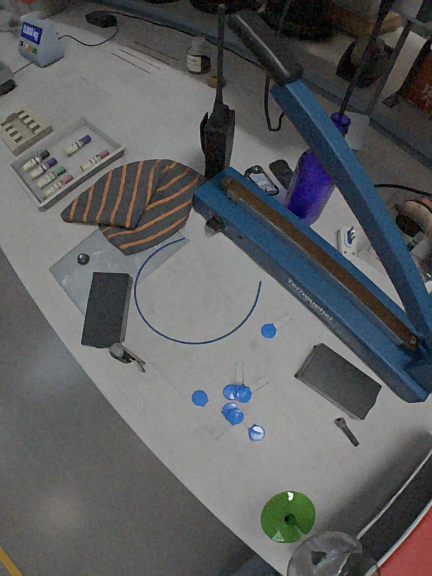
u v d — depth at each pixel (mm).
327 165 265
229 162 516
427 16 190
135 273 457
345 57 617
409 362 358
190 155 546
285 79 225
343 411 380
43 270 460
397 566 192
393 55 458
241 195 429
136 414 382
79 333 423
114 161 544
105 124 587
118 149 522
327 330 423
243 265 461
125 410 384
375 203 262
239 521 330
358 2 686
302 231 430
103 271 458
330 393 367
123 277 425
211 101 611
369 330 375
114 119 593
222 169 477
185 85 637
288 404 386
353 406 360
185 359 410
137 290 447
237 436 372
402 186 518
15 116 607
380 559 202
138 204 472
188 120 586
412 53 769
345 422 364
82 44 751
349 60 640
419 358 359
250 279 452
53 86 660
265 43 214
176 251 470
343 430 371
